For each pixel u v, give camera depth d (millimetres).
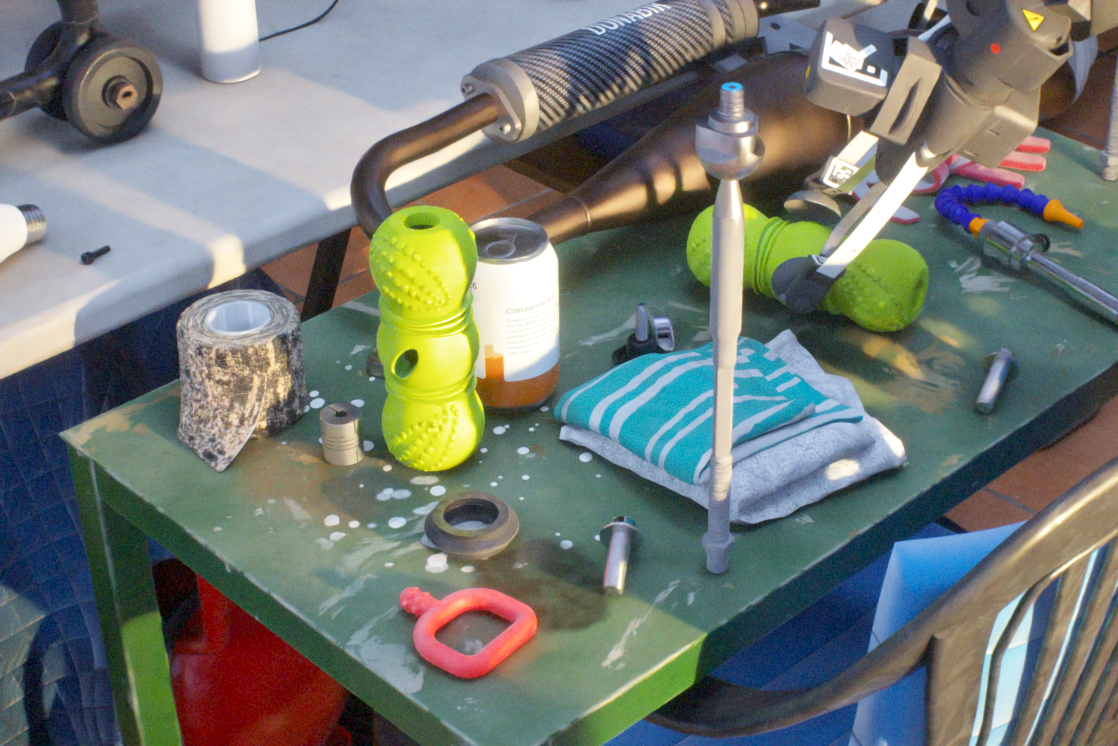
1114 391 1340
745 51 1567
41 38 1487
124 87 1465
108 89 1468
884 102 1176
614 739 1390
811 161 1480
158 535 1220
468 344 1181
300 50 1637
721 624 1099
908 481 1209
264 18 1698
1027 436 1274
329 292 2394
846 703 1064
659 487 1209
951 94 1169
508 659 1077
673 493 1204
